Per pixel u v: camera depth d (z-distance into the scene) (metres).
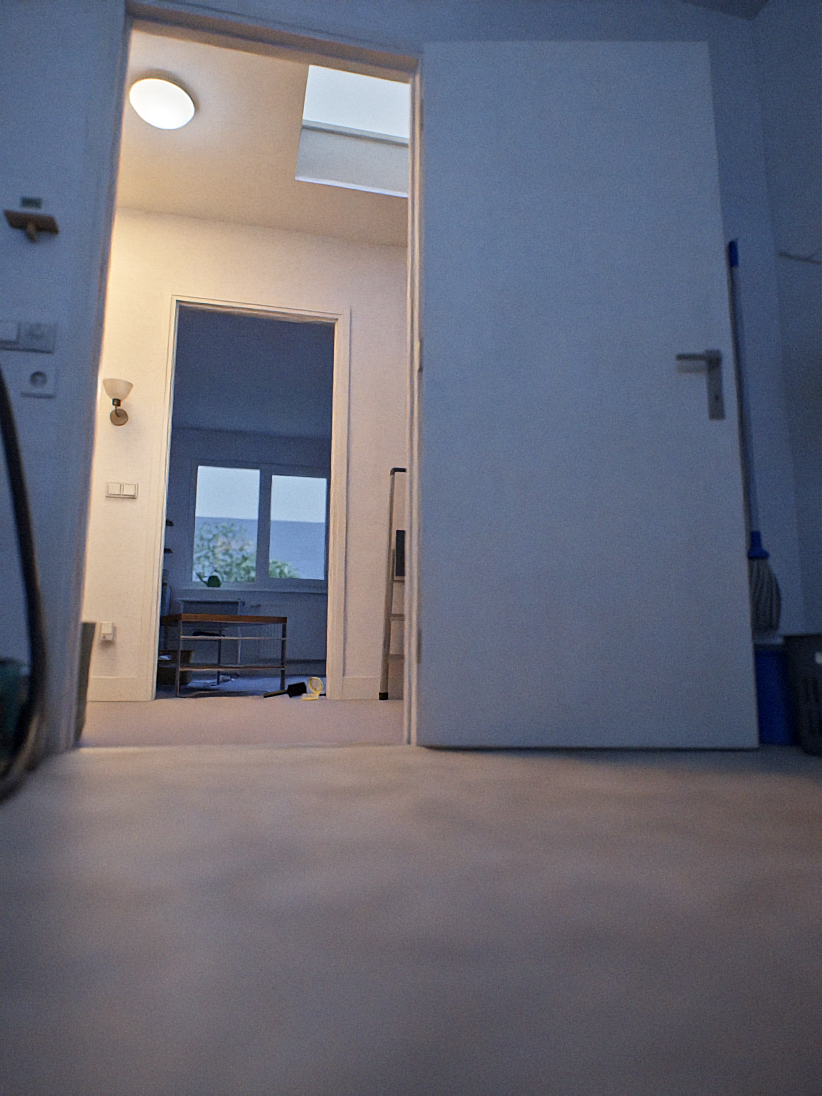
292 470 7.693
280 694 3.672
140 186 3.518
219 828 0.976
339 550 3.697
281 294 3.834
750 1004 0.489
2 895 0.695
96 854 0.843
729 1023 0.464
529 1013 0.478
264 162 3.344
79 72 1.895
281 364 5.742
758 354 2.322
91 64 1.907
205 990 0.507
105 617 3.380
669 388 1.913
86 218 1.832
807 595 2.205
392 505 3.721
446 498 1.880
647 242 1.980
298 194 3.583
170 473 7.345
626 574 1.839
